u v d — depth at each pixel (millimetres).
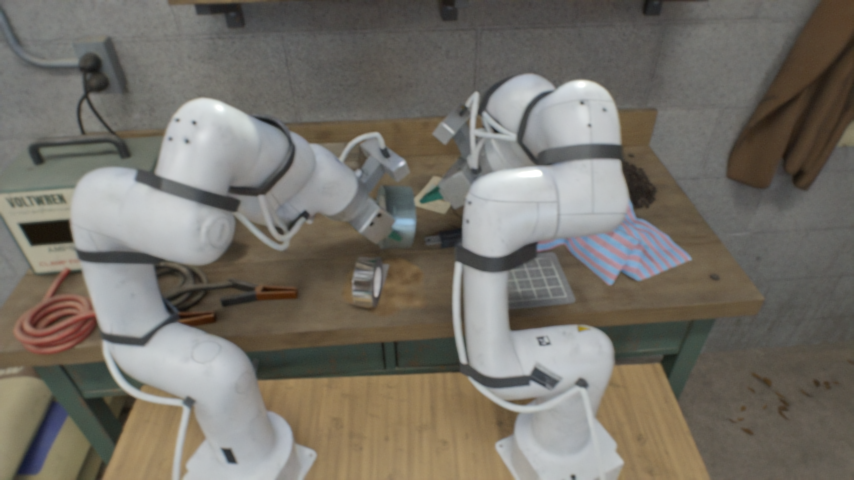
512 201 558
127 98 1199
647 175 1253
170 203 522
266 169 604
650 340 1066
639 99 1318
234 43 1147
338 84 1225
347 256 1039
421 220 1124
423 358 1036
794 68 1211
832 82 1225
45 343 841
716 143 1418
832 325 1958
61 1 1065
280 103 1241
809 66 1186
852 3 1092
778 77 1251
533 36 1197
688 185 1497
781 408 1807
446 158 1307
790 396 1847
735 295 961
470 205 578
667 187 1217
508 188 561
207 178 528
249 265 1018
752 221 1603
